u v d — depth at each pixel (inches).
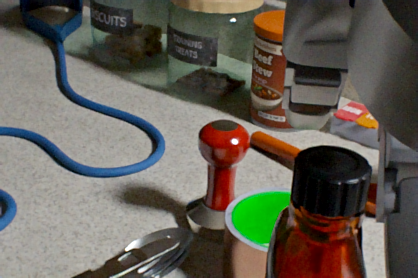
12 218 24.02
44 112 31.65
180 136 30.25
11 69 35.73
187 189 26.55
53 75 35.32
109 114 31.56
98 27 35.58
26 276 21.72
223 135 22.62
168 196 26.06
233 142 22.58
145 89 34.36
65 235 23.66
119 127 30.72
